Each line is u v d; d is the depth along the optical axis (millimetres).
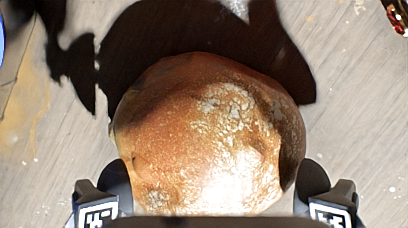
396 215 296
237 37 278
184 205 247
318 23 269
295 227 81
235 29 277
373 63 271
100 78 299
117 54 292
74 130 312
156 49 288
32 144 320
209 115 239
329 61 274
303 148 261
